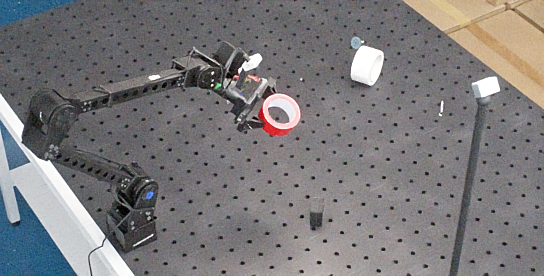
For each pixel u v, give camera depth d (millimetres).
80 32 3298
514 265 2606
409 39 3280
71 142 2926
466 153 2902
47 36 3282
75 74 3146
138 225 2598
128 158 2880
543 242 2662
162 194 2780
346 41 3271
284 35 3292
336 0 3432
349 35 3294
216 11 3384
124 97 2387
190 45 3252
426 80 3133
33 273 3621
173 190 2791
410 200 2769
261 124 2553
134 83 2387
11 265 3647
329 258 2620
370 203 2760
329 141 2935
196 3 3416
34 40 3270
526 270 2594
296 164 2866
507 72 3623
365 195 2781
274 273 2583
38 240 3732
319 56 3215
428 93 3089
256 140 2936
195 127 2975
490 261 2615
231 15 3368
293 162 2872
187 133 2956
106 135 2948
